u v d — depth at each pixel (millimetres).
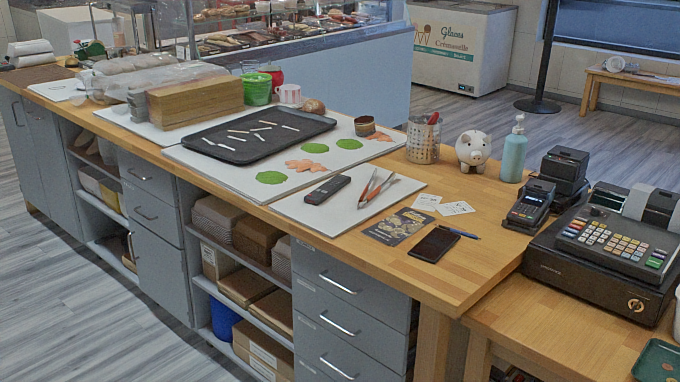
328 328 1665
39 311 2635
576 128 5032
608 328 1328
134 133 2211
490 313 1372
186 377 2275
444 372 1496
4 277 2873
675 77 4917
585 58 5462
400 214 1645
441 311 1305
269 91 2504
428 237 1516
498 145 4630
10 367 2310
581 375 1197
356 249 1475
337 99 4059
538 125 5089
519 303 1409
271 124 2262
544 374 1307
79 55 3229
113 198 2561
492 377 1525
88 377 2267
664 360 1228
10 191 3748
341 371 1638
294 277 1701
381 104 4470
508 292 1450
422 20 5822
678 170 4223
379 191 1755
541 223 1574
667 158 4431
